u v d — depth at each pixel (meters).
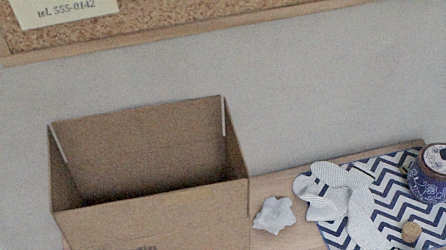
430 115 1.220
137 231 0.772
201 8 0.812
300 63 0.976
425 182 1.086
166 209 0.743
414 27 0.981
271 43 0.918
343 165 1.226
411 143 1.270
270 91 1.013
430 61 1.070
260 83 0.989
